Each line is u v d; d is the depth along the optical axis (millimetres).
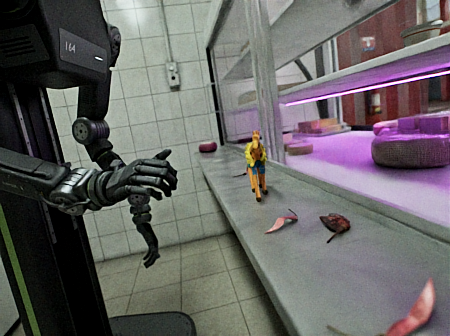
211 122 2054
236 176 899
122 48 1878
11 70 561
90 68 670
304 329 240
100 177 445
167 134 2009
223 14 1276
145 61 1915
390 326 229
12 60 549
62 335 682
